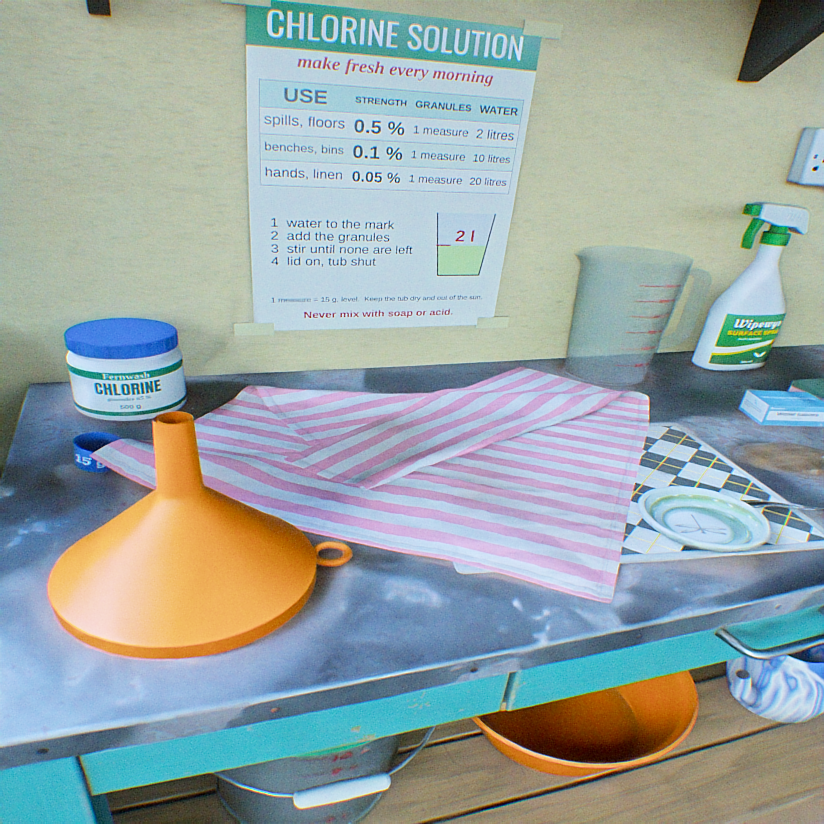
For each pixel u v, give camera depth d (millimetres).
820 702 978
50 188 682
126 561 414
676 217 929
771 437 766
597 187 868
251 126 706
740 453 721
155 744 433
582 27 756
